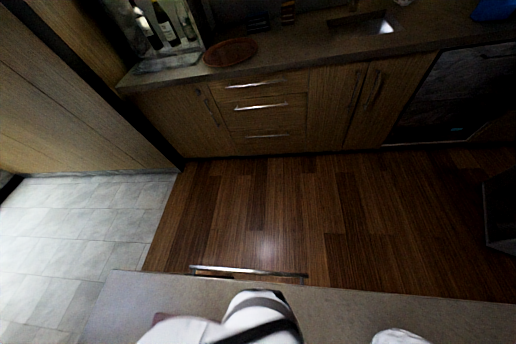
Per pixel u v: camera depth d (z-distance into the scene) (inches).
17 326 51.00
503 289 37.69
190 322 4.45
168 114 50.61
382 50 32.41
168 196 66.71
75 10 37.79
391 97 41.12
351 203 53.21
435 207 48.58
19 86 41.29
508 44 30.98
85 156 66.45
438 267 41.55
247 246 51.77
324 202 54.84
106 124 50.37
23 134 57.34
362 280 42.74
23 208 77.05
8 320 52.36
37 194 80.39
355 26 43.61
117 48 46.72
